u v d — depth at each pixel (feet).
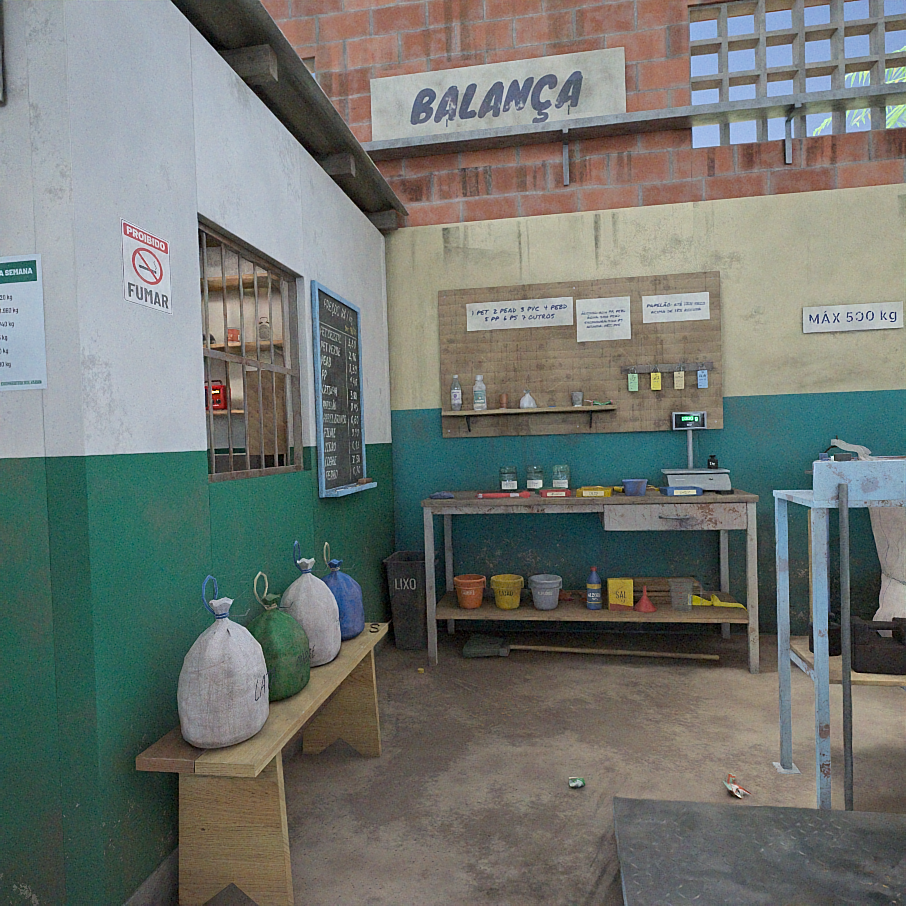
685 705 9.086
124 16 5.288
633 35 12.196
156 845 5.394
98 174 4.936
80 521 4.739
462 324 12.754
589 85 12.316
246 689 5.104
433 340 12.946
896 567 10.054
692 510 10.218
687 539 12.247
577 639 12.178
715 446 12.116
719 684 9.798
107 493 4.935
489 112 12.642
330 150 10.027
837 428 11.759
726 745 7.895
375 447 11.970
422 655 11.558
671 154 12.145
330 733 7.967
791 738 7.245
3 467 4.833
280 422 9.089
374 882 5.646
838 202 11.651
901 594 9.873
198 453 6.178
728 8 12.076
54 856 4.857
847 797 6.081
